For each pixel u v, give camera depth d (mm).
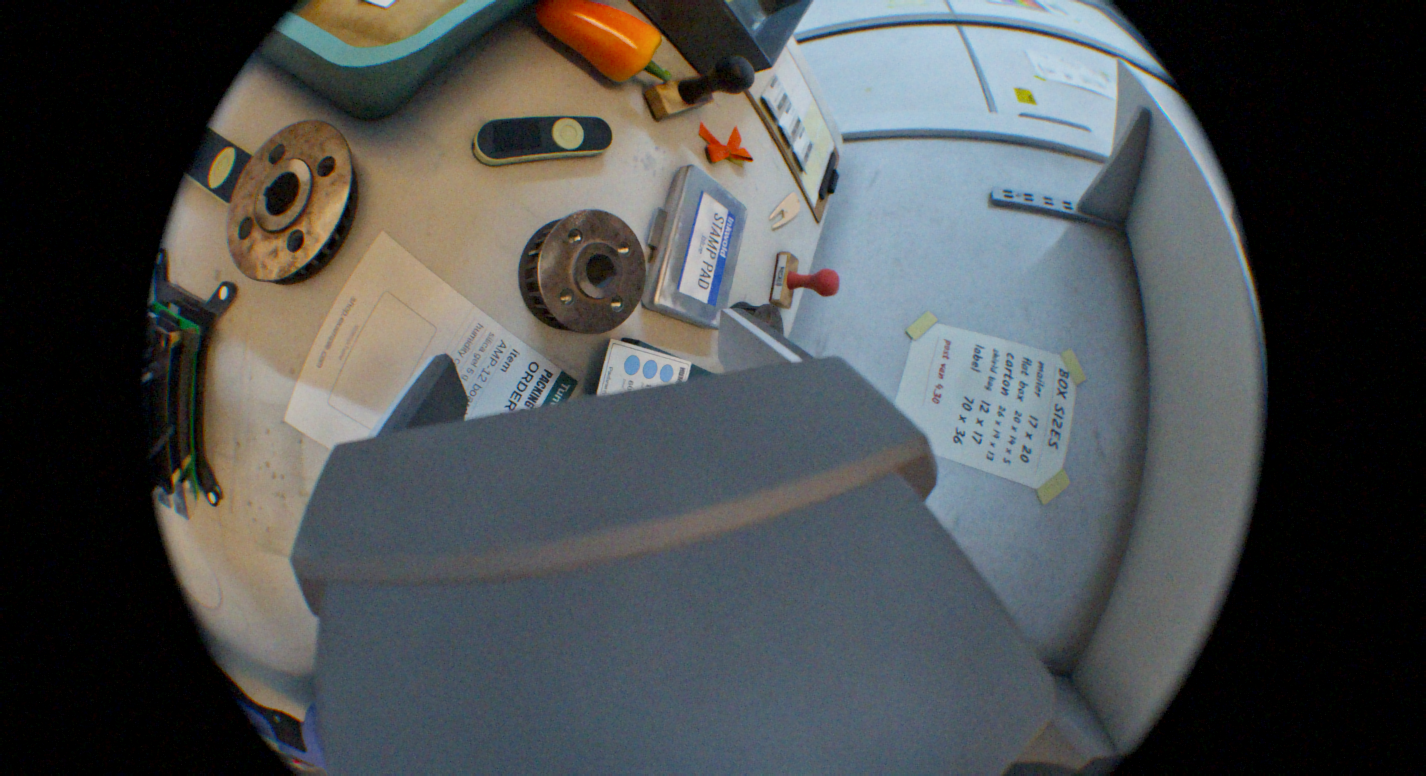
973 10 374
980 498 261
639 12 152
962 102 422
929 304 349
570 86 147
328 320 91
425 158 106
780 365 54
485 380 164
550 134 144
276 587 57
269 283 59
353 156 75
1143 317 159
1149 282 133
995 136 313
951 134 366
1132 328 172
